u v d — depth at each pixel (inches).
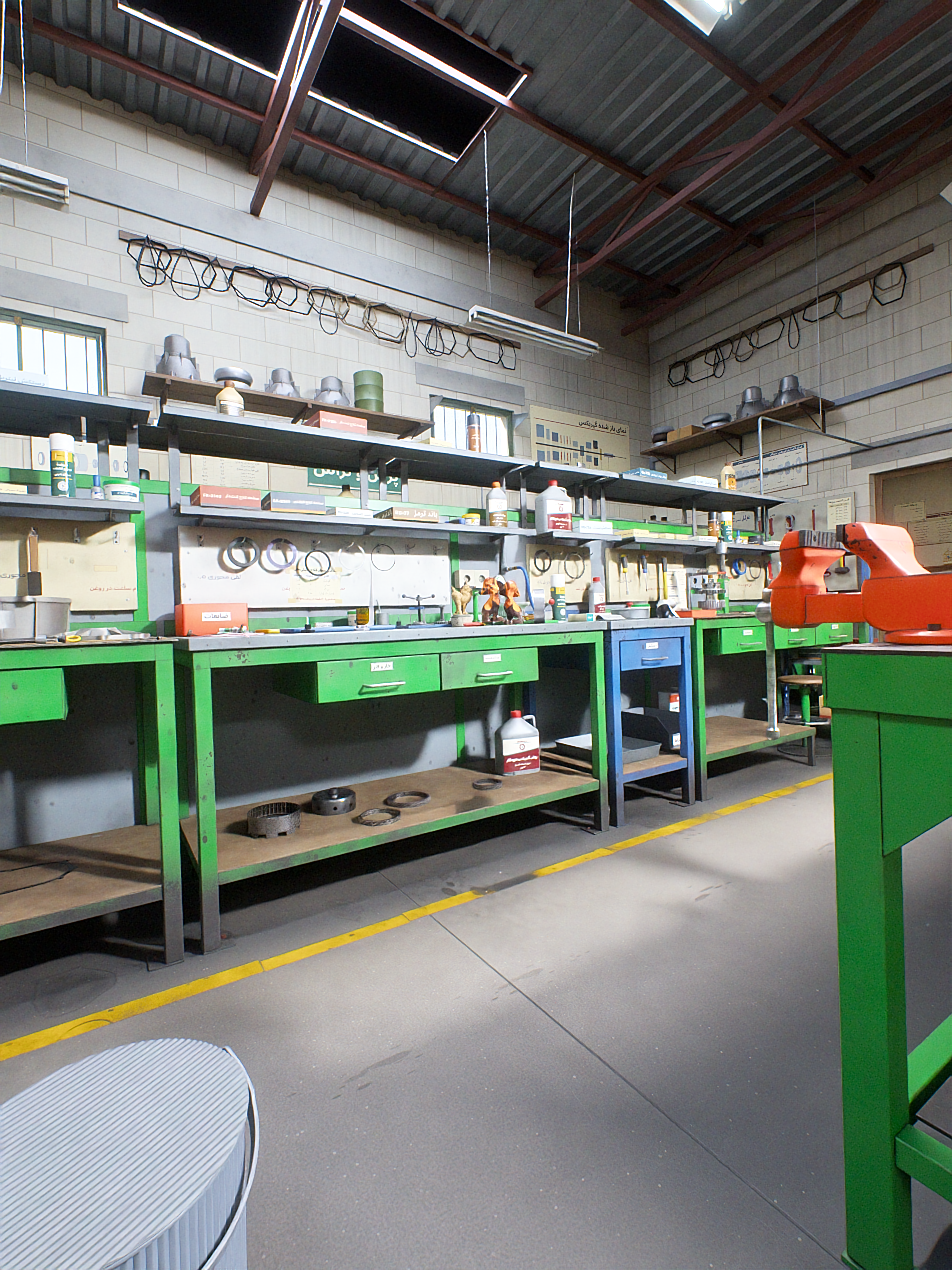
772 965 59.11
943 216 185.39
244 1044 50.41
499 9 144.13
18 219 153.92
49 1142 25.79
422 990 56.97
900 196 195.57
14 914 56.95
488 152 188.21
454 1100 43.80
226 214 180.84
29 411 78.24
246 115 167.32
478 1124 41.65
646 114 175.87
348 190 202.71
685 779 109.26
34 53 151.22
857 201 189.27
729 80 164.00
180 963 62.95
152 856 70.38
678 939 64.38
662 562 137.57
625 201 204.01
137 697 82.73
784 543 38.20
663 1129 40.76
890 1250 30.32
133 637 66.28
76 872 66.43
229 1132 25.86
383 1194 36.79
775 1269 31.88
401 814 82.69
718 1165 37.97
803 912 69.21
